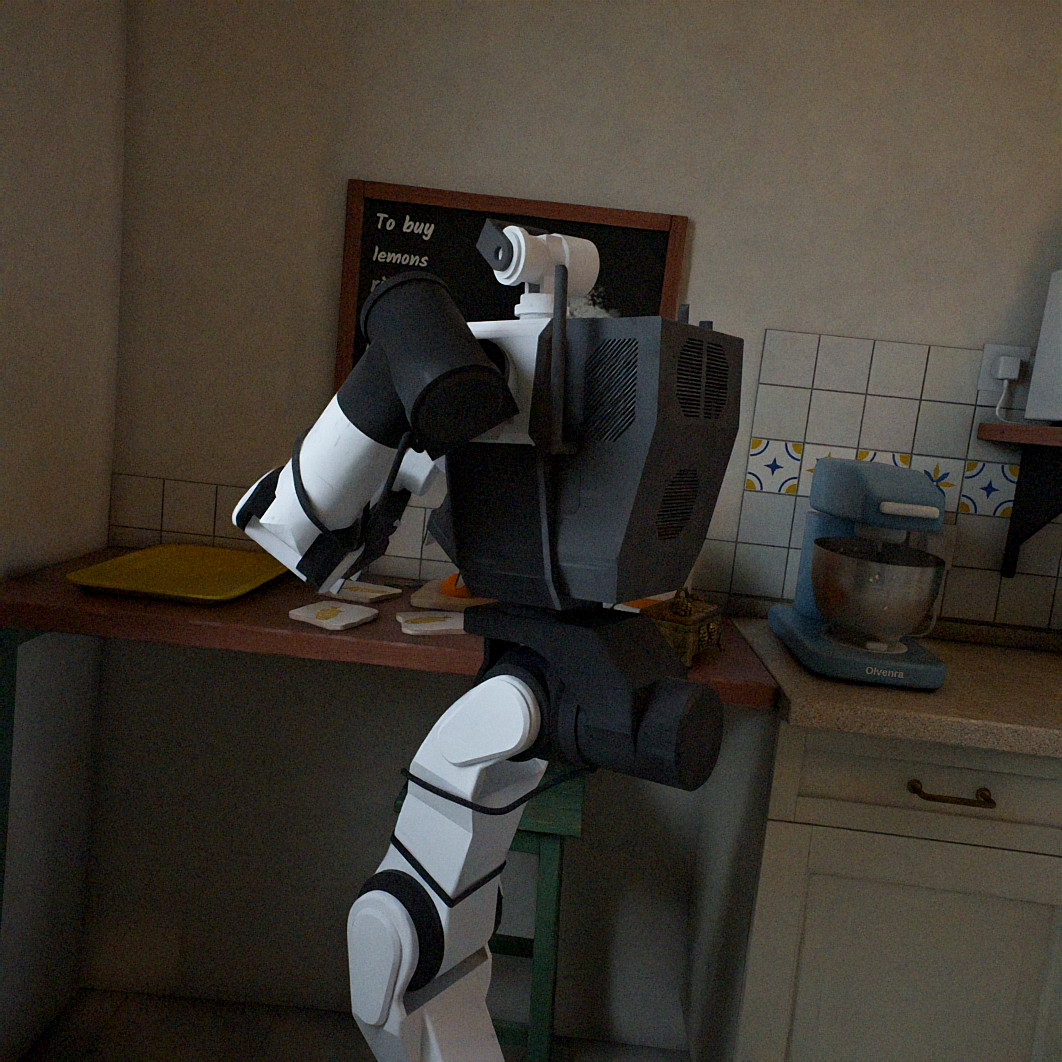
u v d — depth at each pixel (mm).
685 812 1892
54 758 1736
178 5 1719
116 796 1910
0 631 1434
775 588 1824
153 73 1734
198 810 1910
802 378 1773
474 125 1734
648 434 916
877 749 1370
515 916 1927
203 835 1917
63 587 1495
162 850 1922
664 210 1746
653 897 1916
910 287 1756
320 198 1755
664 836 1900
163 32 1725
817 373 1771
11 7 1400
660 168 1737
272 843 1917
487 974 1294
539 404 947
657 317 905
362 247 1753
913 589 1418
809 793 1389
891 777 1383
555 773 1685
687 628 1413
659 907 1919
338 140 1742
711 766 1030
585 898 1919
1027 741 1323
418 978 1161
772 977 1417
